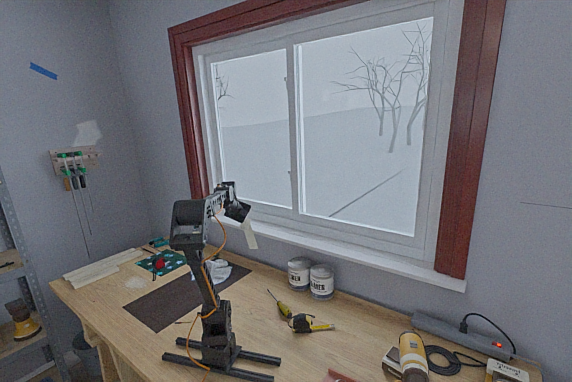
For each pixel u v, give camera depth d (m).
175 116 1.823
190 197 1.954
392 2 1.010
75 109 1.891
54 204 1.871
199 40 1.531
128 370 1.416
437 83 0.999
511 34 0.811
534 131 0.835
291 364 0.977
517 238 0.924
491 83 0.849
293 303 1.285
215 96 1.726
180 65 1.655
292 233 1.493
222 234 1.846
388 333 1.093
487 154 0.914
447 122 1.004
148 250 1.828
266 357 0.988
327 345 1.049
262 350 1.039
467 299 1.062
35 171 1.772
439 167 1.055
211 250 1.815
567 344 0.918
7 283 1.739
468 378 0.901
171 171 2.010
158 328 1.167
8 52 1.608
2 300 1.731
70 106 1.867
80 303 1.348
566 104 0.782
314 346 1.047
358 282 1.325
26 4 1.639
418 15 0.982
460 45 0.885
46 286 1.897
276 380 0.922
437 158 1.051
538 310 0.940
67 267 1.978
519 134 0.856
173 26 1.594
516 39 0.808
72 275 1.564
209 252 1.790
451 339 1.036
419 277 1.075
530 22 0.783
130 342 1.102
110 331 1.163
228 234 1.809
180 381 0.932
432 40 0.976
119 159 2.150
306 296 1.329
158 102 1.893
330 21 1.153
